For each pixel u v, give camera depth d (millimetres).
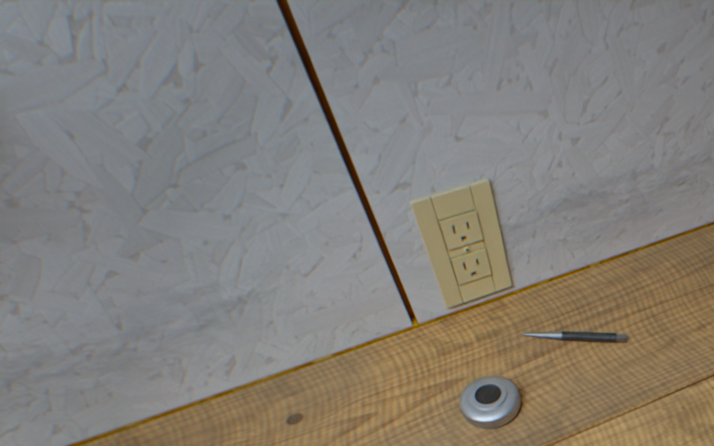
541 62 454
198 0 341
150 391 498
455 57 424
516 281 595
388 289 533
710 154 593
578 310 584
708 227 658
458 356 550
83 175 374
